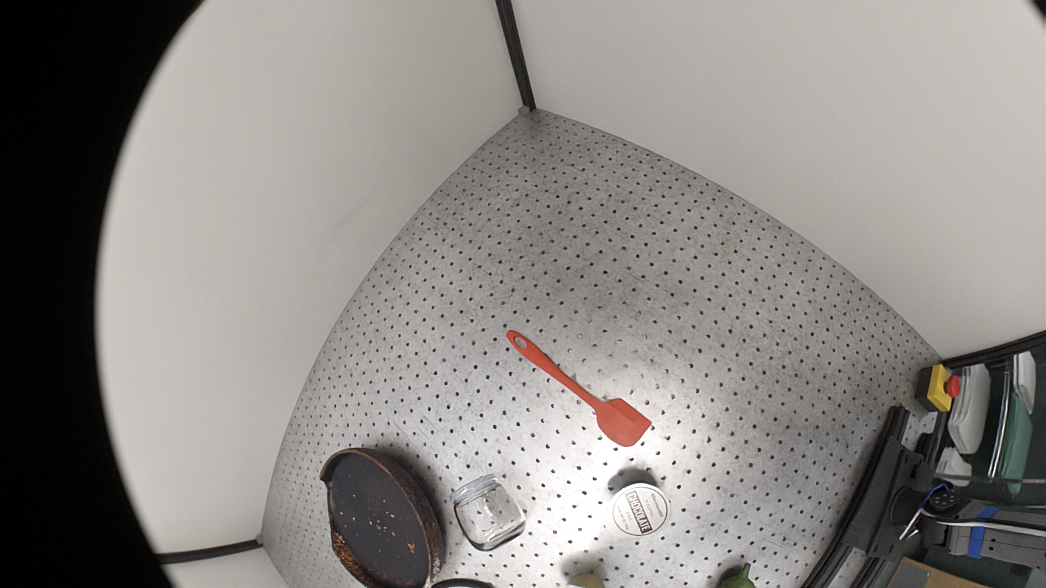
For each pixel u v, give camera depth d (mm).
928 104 148
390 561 272
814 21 167
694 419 372
